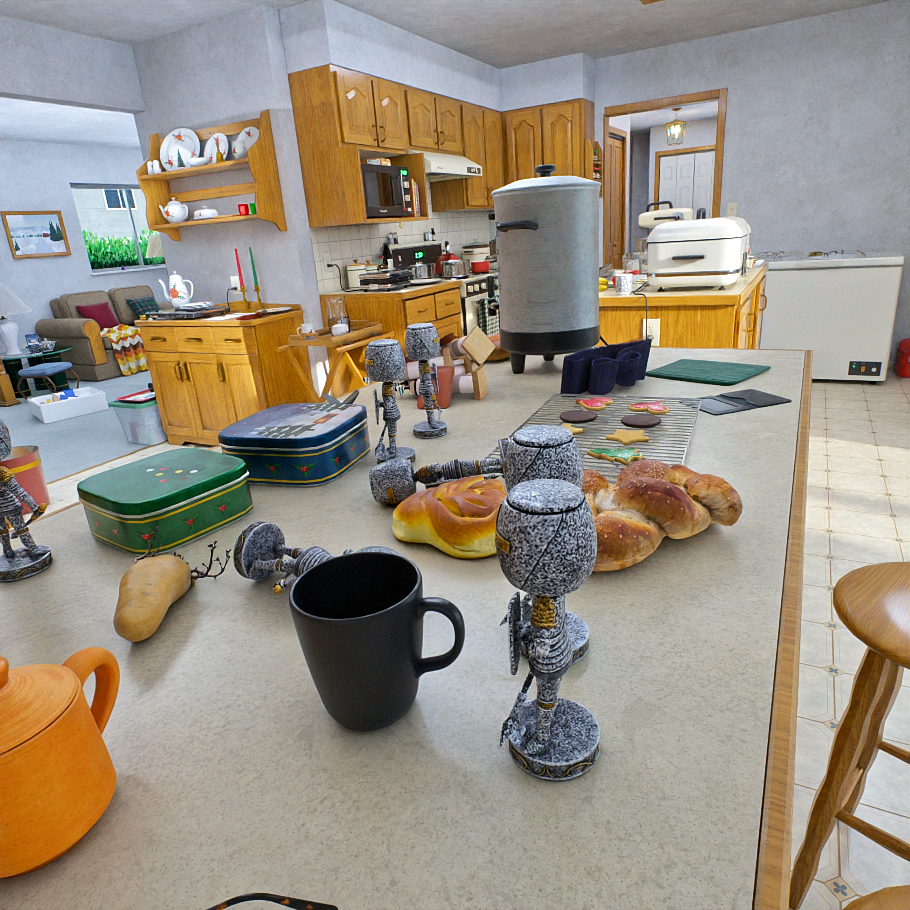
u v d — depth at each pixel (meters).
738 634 0.506
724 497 0.633
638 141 10.087
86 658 0.410
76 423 5.074
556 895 0.320
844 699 1.665
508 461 0.446
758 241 4.977
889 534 2.459
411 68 4.086
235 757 0.423
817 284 4.370
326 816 0.374
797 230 4.832
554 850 0.343
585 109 5.022
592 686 0.462
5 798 0.330
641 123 8.858
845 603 1.011
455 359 1.385
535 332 1.362
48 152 6.851
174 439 4.291
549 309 1.338
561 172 5.196
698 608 0.543
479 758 0.407
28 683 0.358
